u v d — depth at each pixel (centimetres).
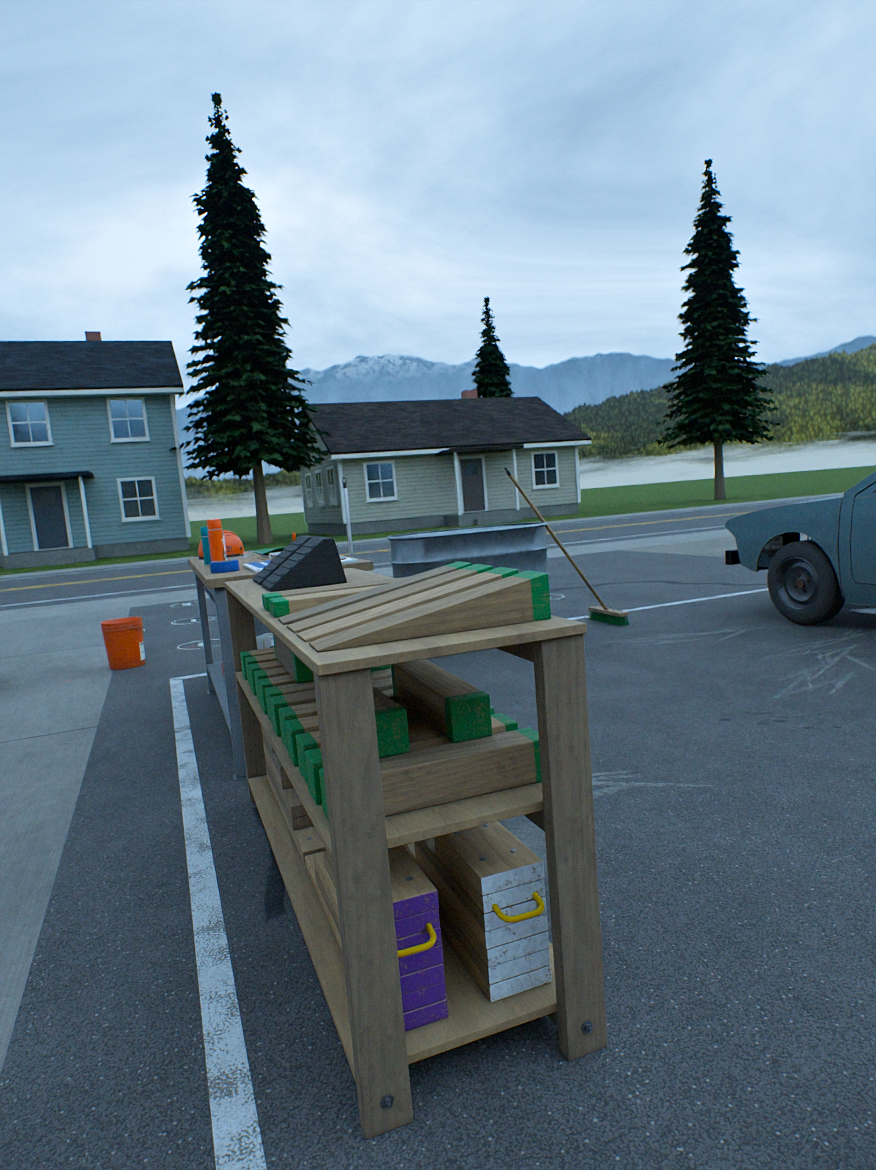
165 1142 135.1
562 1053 148.7
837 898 194.2
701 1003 159.6
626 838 236.3
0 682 564.7
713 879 208.2
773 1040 147.6
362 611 157.9
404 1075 133.6
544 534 561.7
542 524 555.2
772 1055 143.8
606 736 333.5
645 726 342.8
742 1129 128.1
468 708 154.1
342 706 123.5
